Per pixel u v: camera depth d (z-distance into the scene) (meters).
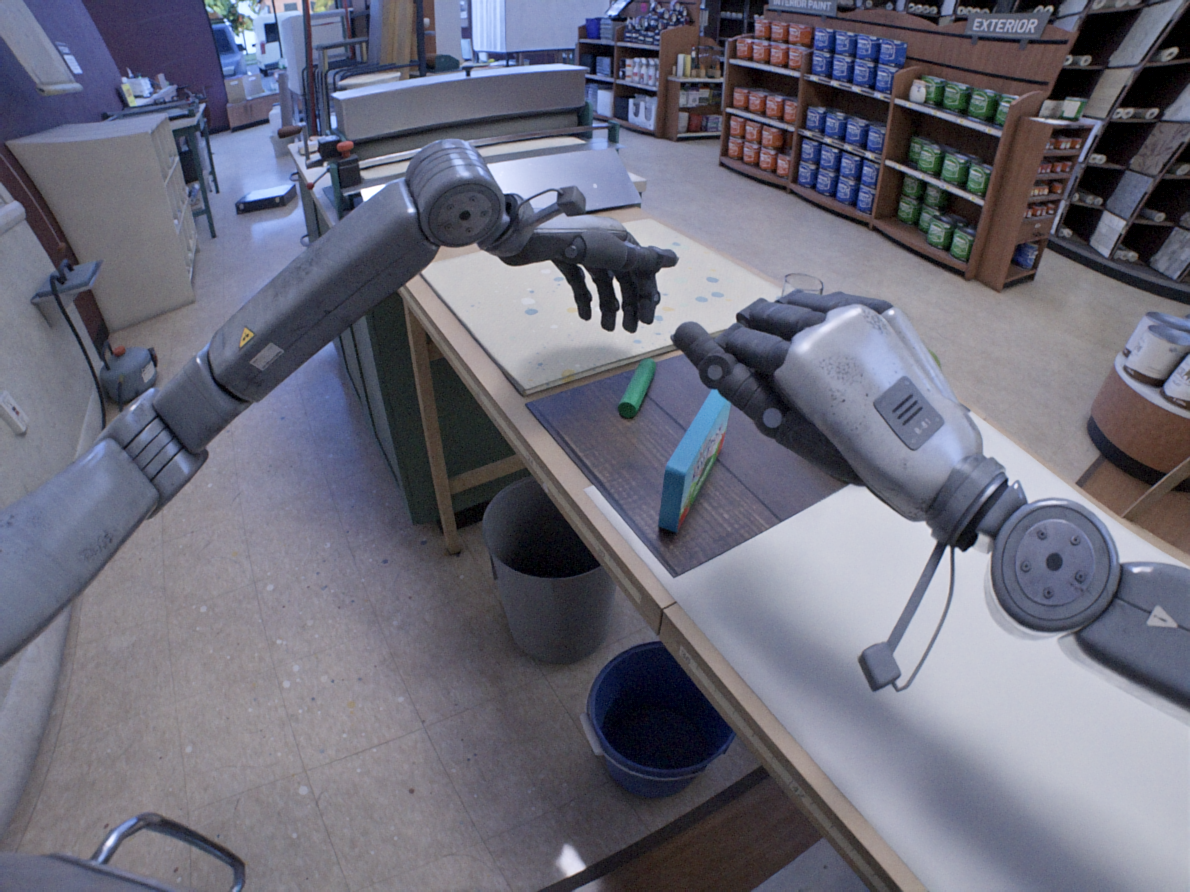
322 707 1.273
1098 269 3.791
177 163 3.177
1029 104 2.657
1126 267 3.606
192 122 3.222
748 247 3.421
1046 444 2.069
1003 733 0.396
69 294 1.760
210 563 1.579
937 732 0.406
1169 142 3.275
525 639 1.372
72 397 1.857
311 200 1.701
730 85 4.464
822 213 4.054
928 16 4.456
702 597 0.523
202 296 3.004
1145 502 1.027
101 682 1.228
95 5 6.587
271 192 4.256
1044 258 3.903
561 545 1.514
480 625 1.486
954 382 2.389
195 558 1.588
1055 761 0.373
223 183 5.153
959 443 0.339
